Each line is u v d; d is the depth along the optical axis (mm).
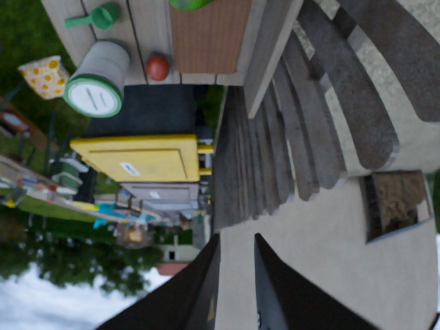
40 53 1022
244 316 3314
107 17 305
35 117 1699
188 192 1319
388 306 3302
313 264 3782
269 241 3939
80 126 2045
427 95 124
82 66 317
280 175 557
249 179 911
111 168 848
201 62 460
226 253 3799
